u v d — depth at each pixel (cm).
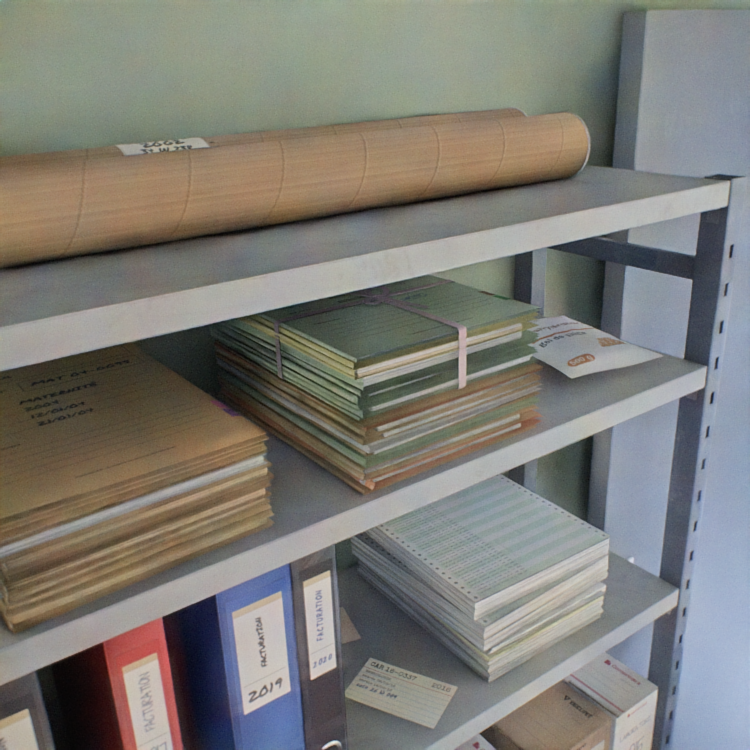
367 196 84.0
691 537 117.5
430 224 80.0
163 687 70.2
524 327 87.0
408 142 85.8
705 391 108.5
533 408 89.9
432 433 82.7
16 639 60.9
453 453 85.4
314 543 75.1
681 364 108.0
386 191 85.0
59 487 61.6
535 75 124.2
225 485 70.0
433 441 82.4
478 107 119.4
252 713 78.2
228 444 68.1
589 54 129.7
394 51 108.3
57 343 55.9
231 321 94.7
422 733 96.4
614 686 125.5
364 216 84.8
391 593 119.6
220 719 80.3
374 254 69.8
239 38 95.3
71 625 62.7
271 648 77.3
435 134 88.1
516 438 89.3
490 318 83.9
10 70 82.3
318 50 101.7
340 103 105.7
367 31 105.0
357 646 110.7
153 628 67.9
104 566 64.7
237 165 75.2
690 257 106.4
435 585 105.7
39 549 60.7
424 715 98.8
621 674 127.8
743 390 159.0
